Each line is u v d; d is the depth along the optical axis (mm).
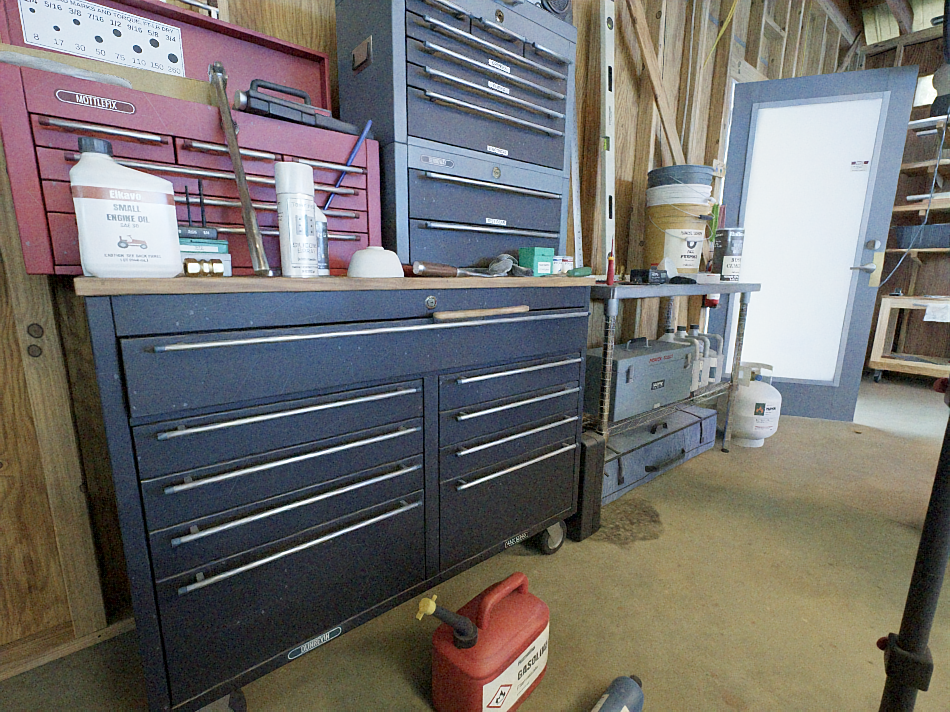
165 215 674
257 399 805
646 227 2270
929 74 4018
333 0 1348
